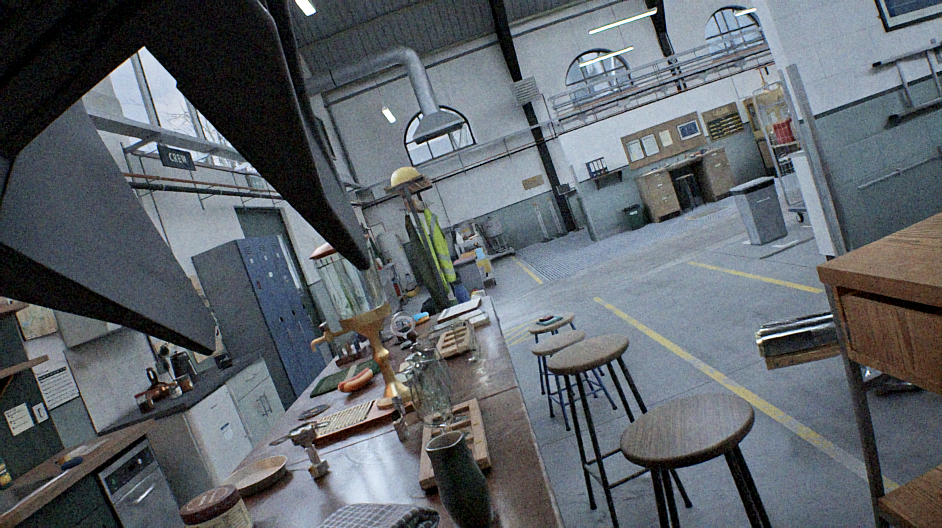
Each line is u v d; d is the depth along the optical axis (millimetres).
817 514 1850
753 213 6002
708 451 1240
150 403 3262
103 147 163
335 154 14399
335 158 13911
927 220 1106
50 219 133
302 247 8866
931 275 829
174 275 167
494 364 1463
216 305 5211
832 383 2683
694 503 2224
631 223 11097
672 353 3977
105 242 148
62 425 2899
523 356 5319
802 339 2493
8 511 1777
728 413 1357
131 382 3669
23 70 92
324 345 8557
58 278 129
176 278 167
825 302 3750
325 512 924
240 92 109
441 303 4988
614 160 11347
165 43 97
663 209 10757
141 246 160
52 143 144
